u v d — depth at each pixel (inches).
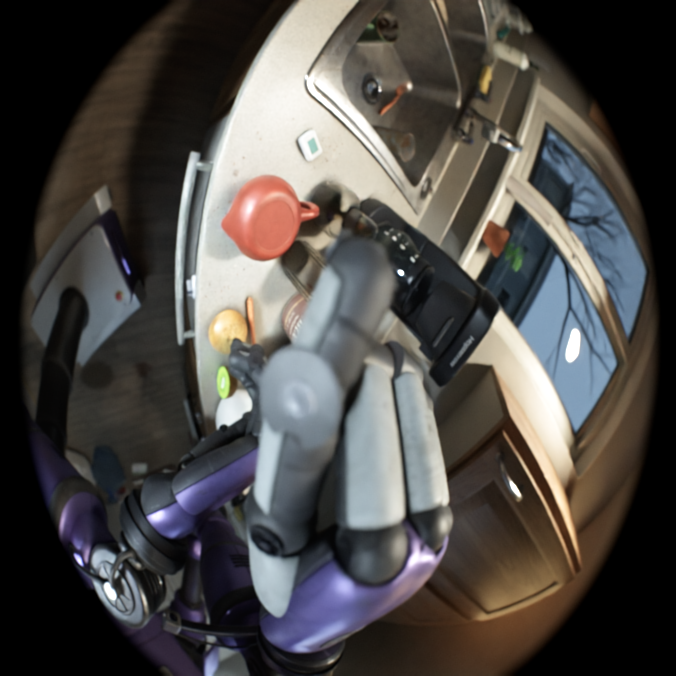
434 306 11.89
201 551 6.71
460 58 7.15
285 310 14.87
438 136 13.88
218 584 4.40
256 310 13.06
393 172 13.27
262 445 2.46
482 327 9.11
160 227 22.99
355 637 24.20
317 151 8.12
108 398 23.87
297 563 2.29
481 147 13.61
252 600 4.34
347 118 7.81
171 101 9.59
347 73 9.47
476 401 17.03
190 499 4.05
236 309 11.61
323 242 13.77
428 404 5.24
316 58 4.29
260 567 2.17
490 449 9.57
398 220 15.69
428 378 24.89
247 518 2.41
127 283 16.53
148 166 14.02
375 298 2.22
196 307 9.62
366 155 10.72
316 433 2.21
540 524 5.33
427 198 19.53
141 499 2.96
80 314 7.83
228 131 4.94
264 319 14.21
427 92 12.14
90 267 8.47
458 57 7.22
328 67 4.92
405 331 26.45
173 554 2.81
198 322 9.73
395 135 13.43
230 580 4.89
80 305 7.80
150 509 2.86
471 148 14.59
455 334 10.65
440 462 4.08
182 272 12.66
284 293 14.18
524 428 9.84
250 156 6.47
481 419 13.27
